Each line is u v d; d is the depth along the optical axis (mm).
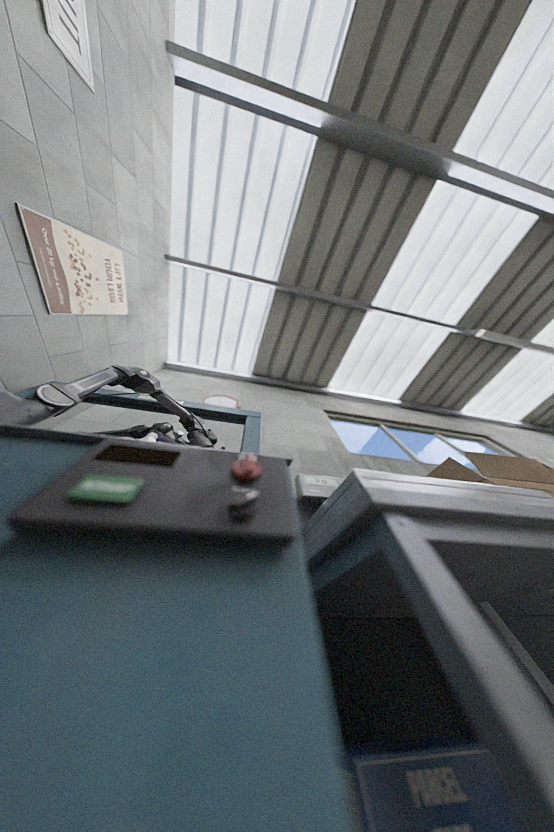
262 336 2342
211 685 150
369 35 1283
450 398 2872
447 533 297
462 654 177
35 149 729
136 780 116
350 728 446
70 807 107
